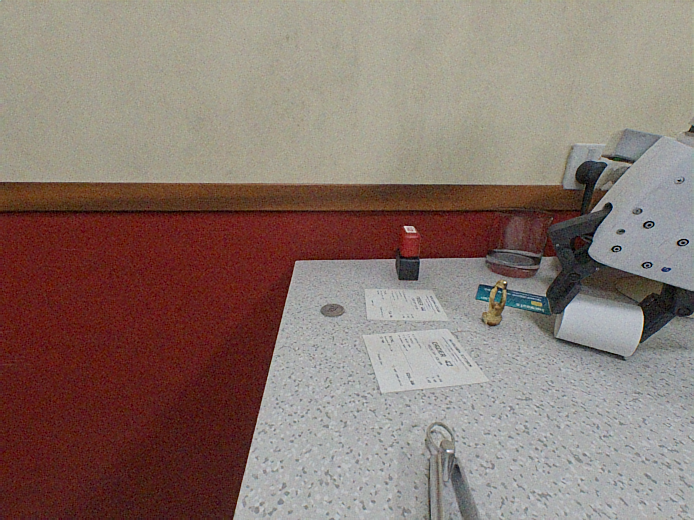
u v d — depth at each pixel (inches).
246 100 17.39
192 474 28.09
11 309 20.81
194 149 18.10
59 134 17.24
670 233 8.67
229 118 17.66
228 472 28.39
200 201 18.93
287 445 7.73
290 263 21.26
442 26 16.87
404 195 19.85
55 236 19.28
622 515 6.35
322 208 19.72
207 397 24.97
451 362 10.81
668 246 8.87
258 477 6.97
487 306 14.81
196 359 23.53
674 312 10.14
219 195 18.89
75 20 15.46
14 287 20.26
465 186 19.97
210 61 16.57
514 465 7.32
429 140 19.02
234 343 23.28
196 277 21.07
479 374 10.25
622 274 18.96
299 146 18.52
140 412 24.96
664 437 8.11
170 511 29.71
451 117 18.64
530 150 19.77
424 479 6.98
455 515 6.30
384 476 7.03
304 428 8.21
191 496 29.17
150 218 19.36
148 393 24.33
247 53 16.58
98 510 28.81
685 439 8.06
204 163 18.43
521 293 16.13
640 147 10.81
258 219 19.95
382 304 14.78
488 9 16.75
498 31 17.18
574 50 17.85
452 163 19.66
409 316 13.75
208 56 16.48
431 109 18.38
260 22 16.12
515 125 19.12
